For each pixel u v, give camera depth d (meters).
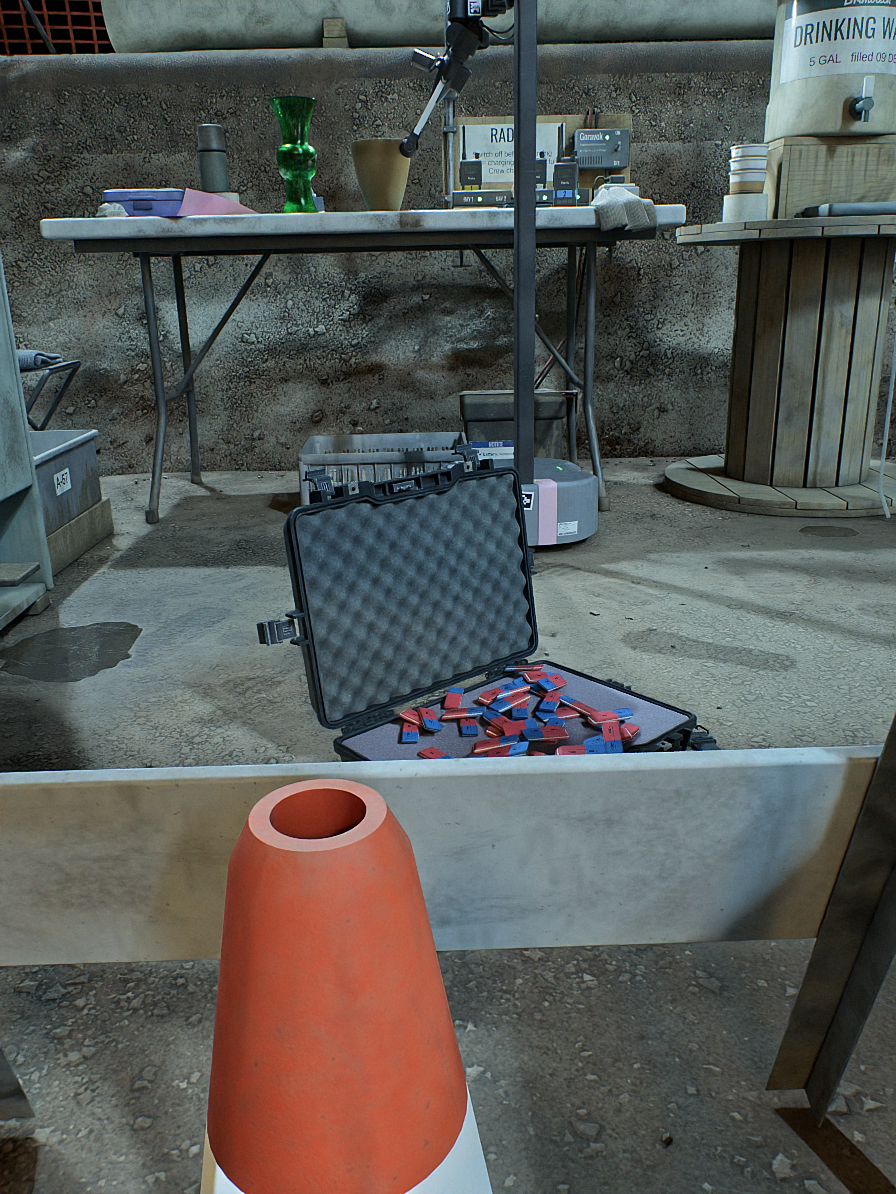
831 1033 0.658
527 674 1.306
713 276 3.357
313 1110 0.227
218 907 0.571
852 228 2.169
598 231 2.303
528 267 1.934
